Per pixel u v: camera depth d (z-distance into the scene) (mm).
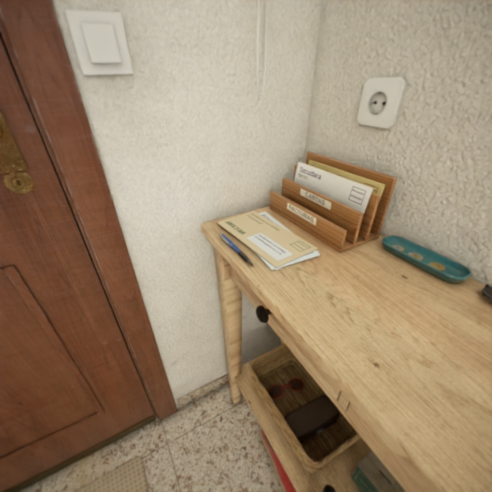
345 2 519
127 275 647
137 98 491
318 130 669
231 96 568
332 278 465
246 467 892
